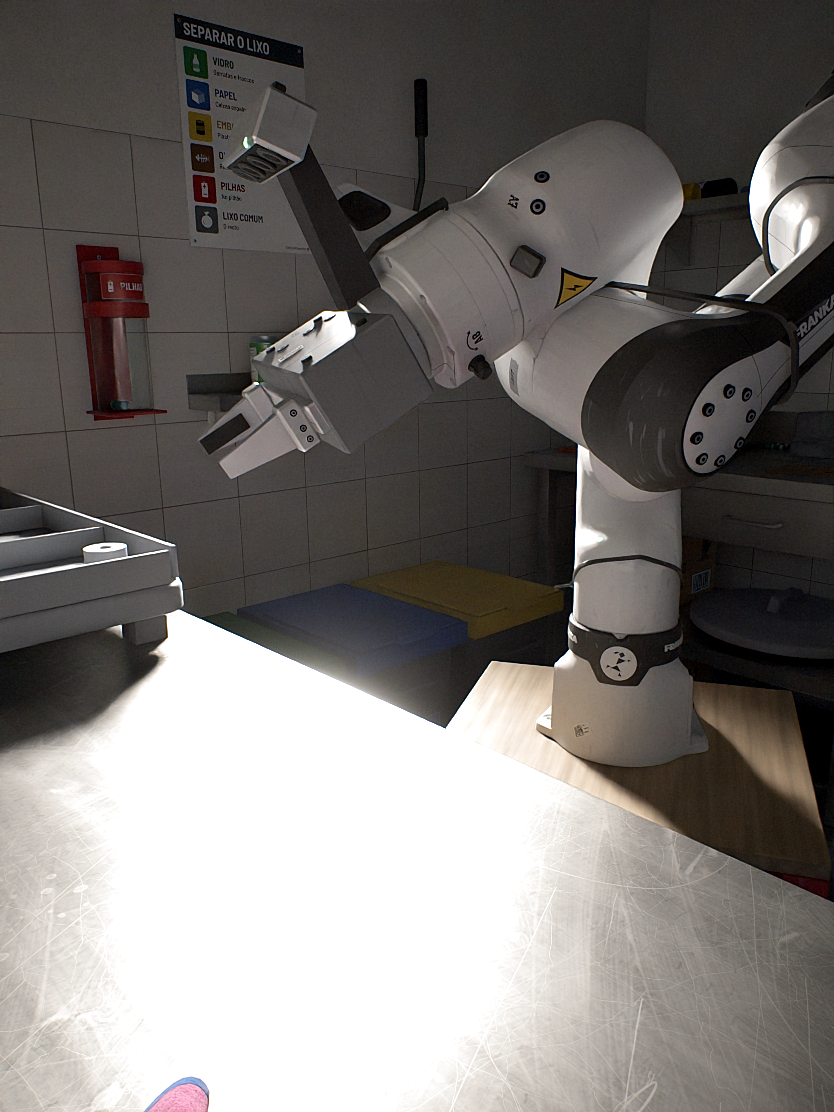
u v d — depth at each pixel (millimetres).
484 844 521
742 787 849
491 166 2244
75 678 792
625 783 860
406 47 1999
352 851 516
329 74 1874
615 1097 345
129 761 632
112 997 402
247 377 1857
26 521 1132
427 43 2038
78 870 501
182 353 1751
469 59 2134
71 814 561
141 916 459
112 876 495
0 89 1451
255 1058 367
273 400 503
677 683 901
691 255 2611
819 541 1902
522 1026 382
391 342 425
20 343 1540
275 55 1778
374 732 673
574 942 435
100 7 1536
